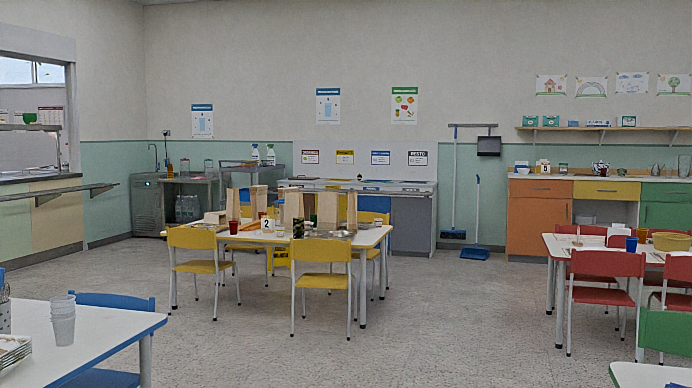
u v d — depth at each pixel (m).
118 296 2.144
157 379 2.913
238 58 6.589
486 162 5.950
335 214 3.951
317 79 6.355
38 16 5.307
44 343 1.761
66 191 5.351
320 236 3.741
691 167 5.431
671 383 1.471
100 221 6.241
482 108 5.901
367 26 6.136
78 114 5.864
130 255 5.801
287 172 6.577
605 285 4.739
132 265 5.371
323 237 3.655
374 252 4.425
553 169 5.738
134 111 6.763
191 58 6.754
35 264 5.395
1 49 4.903
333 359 3.177
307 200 5.991
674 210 5.080
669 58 5.382
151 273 5.074
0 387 1.458
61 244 5.684
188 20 6.710
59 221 5.647
